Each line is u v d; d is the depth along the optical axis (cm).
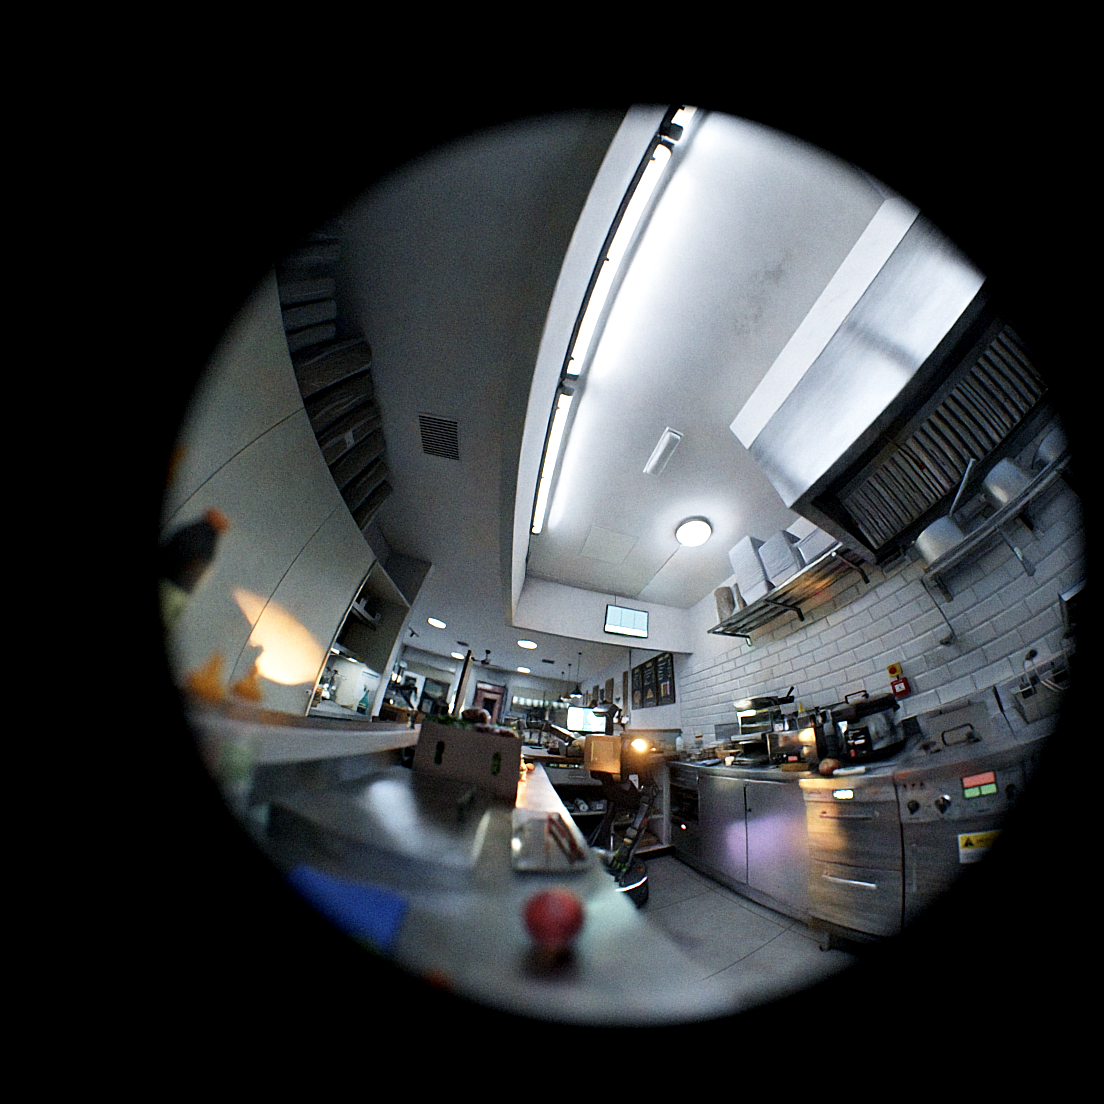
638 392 115.7
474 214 36.9
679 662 303.4
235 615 33.8
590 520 194.4
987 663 42.4
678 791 151.5
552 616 245.4
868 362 46.9
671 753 194.3
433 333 78.8
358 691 141.8
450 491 166.6
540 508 169.9
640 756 122.1
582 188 20.5
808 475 73.5
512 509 108.5
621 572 251.5
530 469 116.3
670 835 134.4
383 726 58.2
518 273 63.9
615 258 57.2
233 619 32.7
